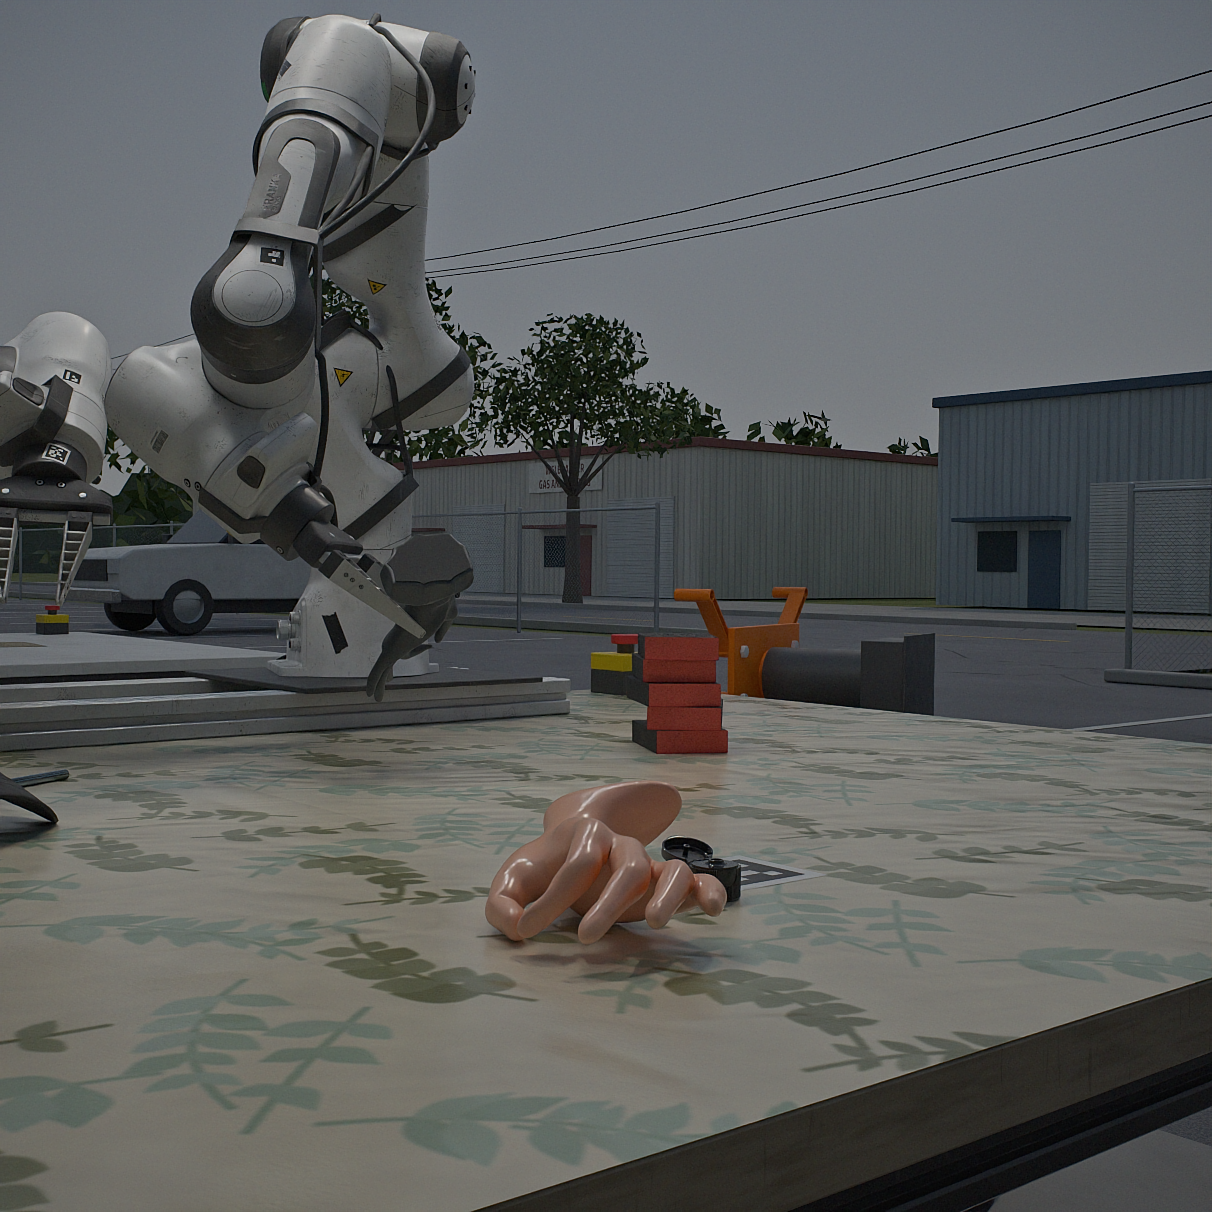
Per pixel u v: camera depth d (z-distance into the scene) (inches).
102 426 54.23
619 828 29.98
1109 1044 22.96
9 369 54.54
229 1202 15.69
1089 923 28.56
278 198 49.90
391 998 23.15
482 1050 20.71
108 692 63.19
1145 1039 23.60
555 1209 16.24
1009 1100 21.38
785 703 74.83
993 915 29.14
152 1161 16.75
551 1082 19.45
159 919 28.13
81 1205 15.59
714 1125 18.00
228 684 66.61
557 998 23.24
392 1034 21.37
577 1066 20.08
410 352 65.19
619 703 73.91
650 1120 18.14
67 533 50.82
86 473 53.25
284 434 48.23
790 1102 18.81
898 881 32.24
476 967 24.99
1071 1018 22.46
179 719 56.89
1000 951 26.39
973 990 23.91
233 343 47.59
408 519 66.41
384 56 55.97
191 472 49.74
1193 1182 97.11
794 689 103.15
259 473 48.21
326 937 26.90
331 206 54.35
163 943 26.36
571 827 27.75
